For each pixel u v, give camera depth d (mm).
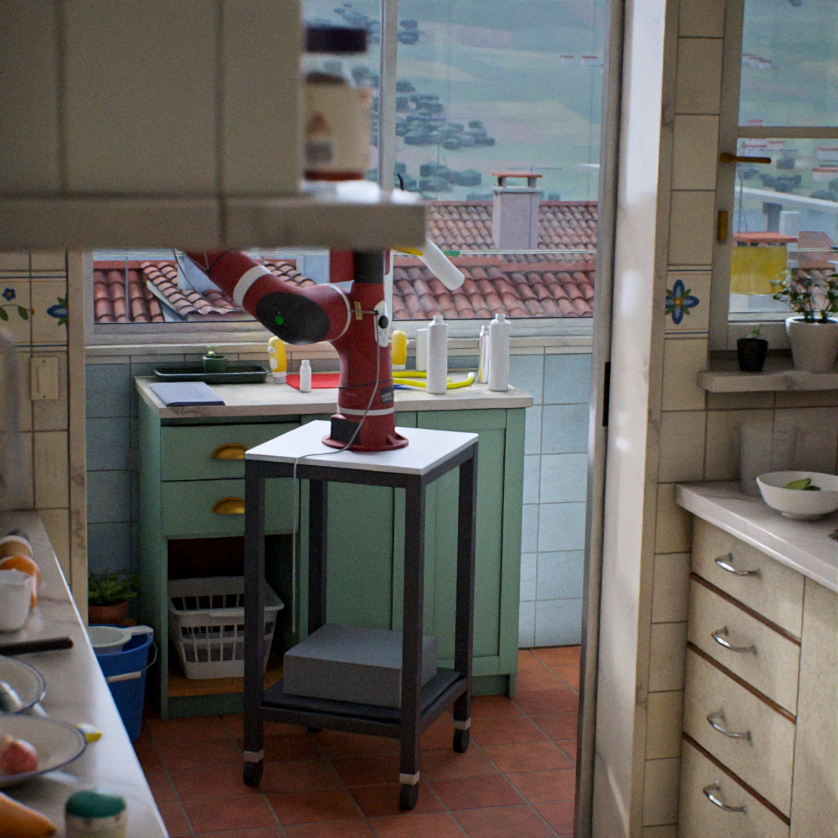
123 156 1111
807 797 3553
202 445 5006
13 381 1053
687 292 3917
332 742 5017
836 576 3336
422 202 1154
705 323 3940
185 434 4988
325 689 4676
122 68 1102
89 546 5420
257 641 4622
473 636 5323
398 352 5469
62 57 1092
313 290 4531
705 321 3940
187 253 4580
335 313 4537
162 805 4575
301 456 4500
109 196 1114
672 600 4039
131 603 5485
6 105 1089
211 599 5469
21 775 2213
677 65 3819
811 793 3538
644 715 4065
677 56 3816
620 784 4143
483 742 5040
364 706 4636
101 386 5344
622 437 4068
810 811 3544
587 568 4220
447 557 5258
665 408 3952
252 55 1121
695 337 3941
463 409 5188
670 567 4023
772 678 3676
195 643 5183
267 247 1133
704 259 3913
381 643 4797
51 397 3599
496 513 5273
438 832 4450
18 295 3556
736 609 3819
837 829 3446
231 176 1131
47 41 1088
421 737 5068
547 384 5700
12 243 1092
